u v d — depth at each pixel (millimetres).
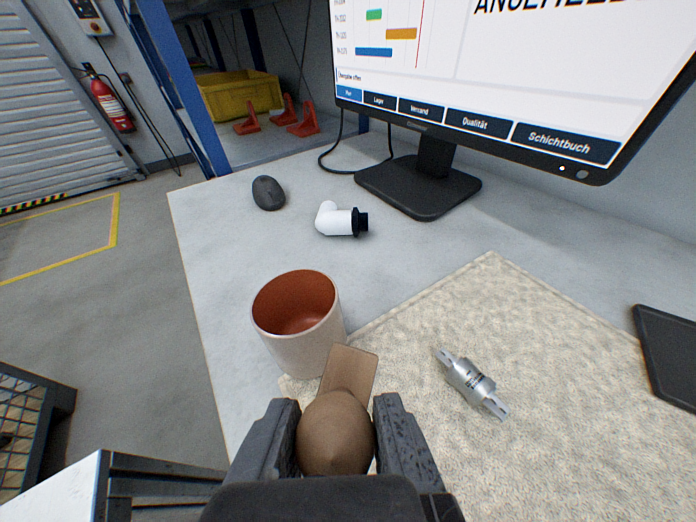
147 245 1840
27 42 1887
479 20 279
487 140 328
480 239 371
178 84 483
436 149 460
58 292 1546
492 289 298
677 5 179
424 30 335
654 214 355
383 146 669
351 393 134
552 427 198
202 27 1941
